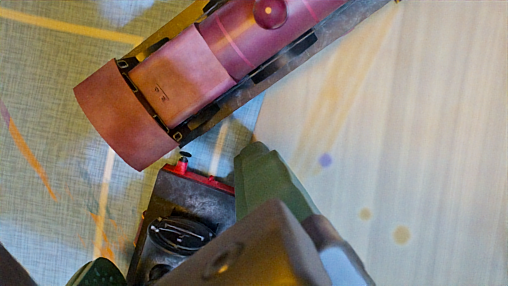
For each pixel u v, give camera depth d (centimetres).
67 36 17.0
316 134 16.7
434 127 16.1
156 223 15.0
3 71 17.6
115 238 18.5
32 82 17.5
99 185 18.1
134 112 12.6
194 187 16.1
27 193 18.5
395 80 15.9
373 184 16.8
